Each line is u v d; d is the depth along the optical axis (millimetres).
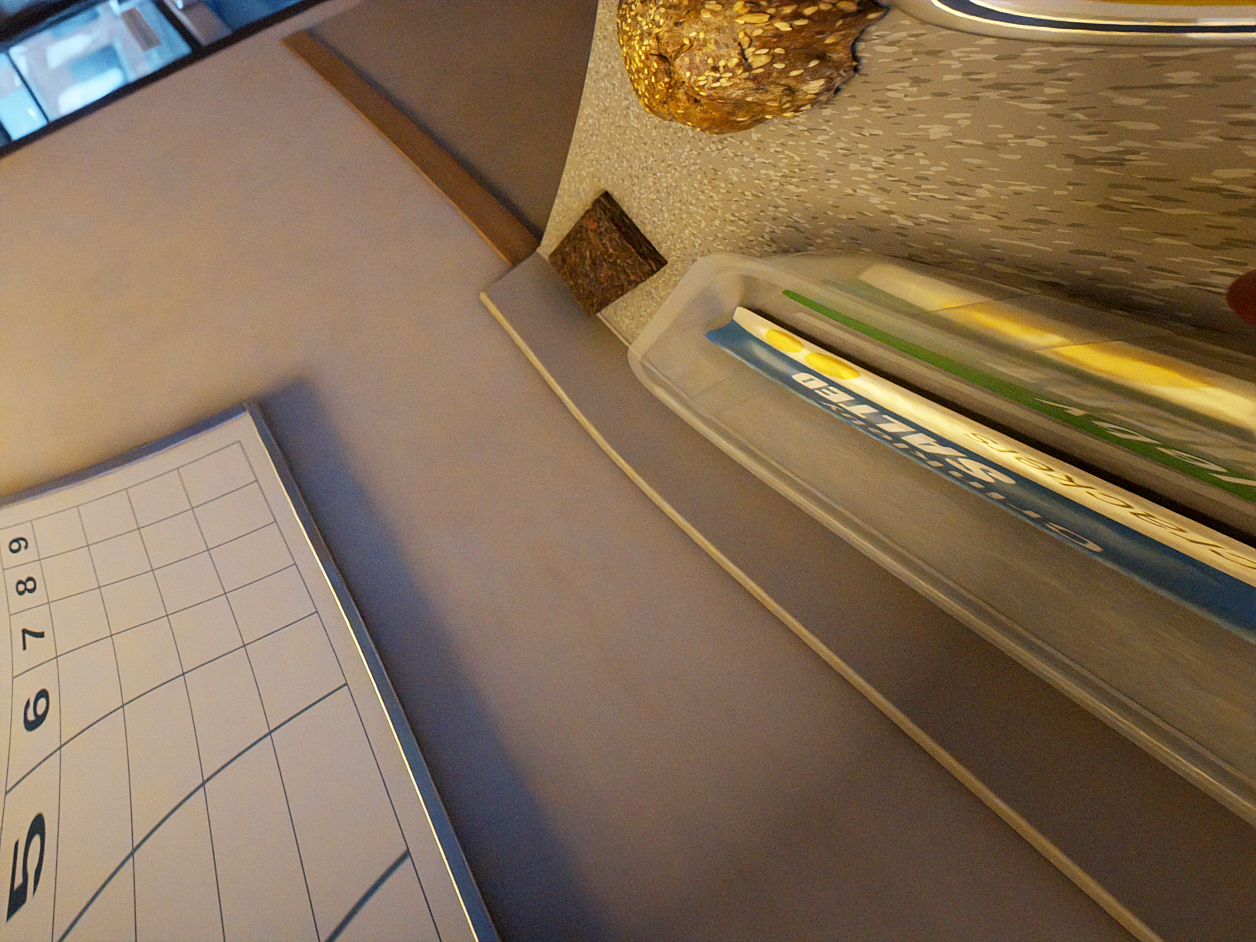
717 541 321
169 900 300
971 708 289
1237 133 184
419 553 378
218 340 633
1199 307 205
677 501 335
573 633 316
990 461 251
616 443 368
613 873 278
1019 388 230
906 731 291
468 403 469
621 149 363
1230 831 278
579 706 301
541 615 324
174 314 682
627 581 325
